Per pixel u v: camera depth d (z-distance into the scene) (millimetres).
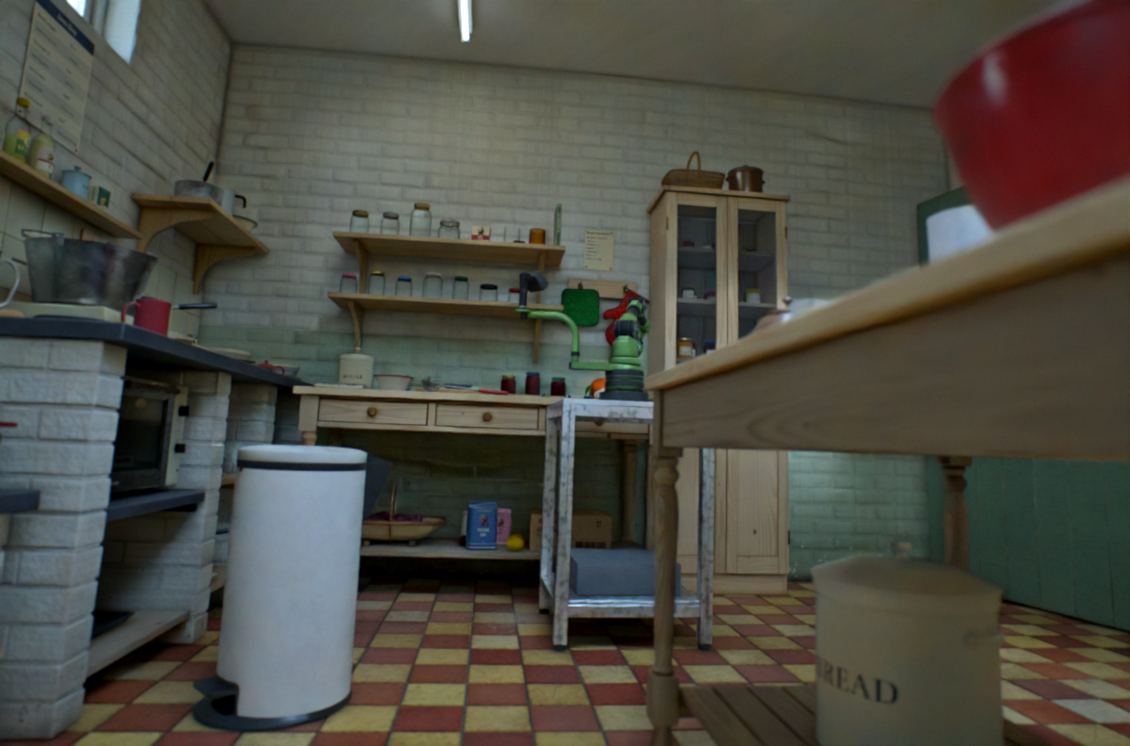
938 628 966
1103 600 2604
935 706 952
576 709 1642
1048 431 415
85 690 1629
